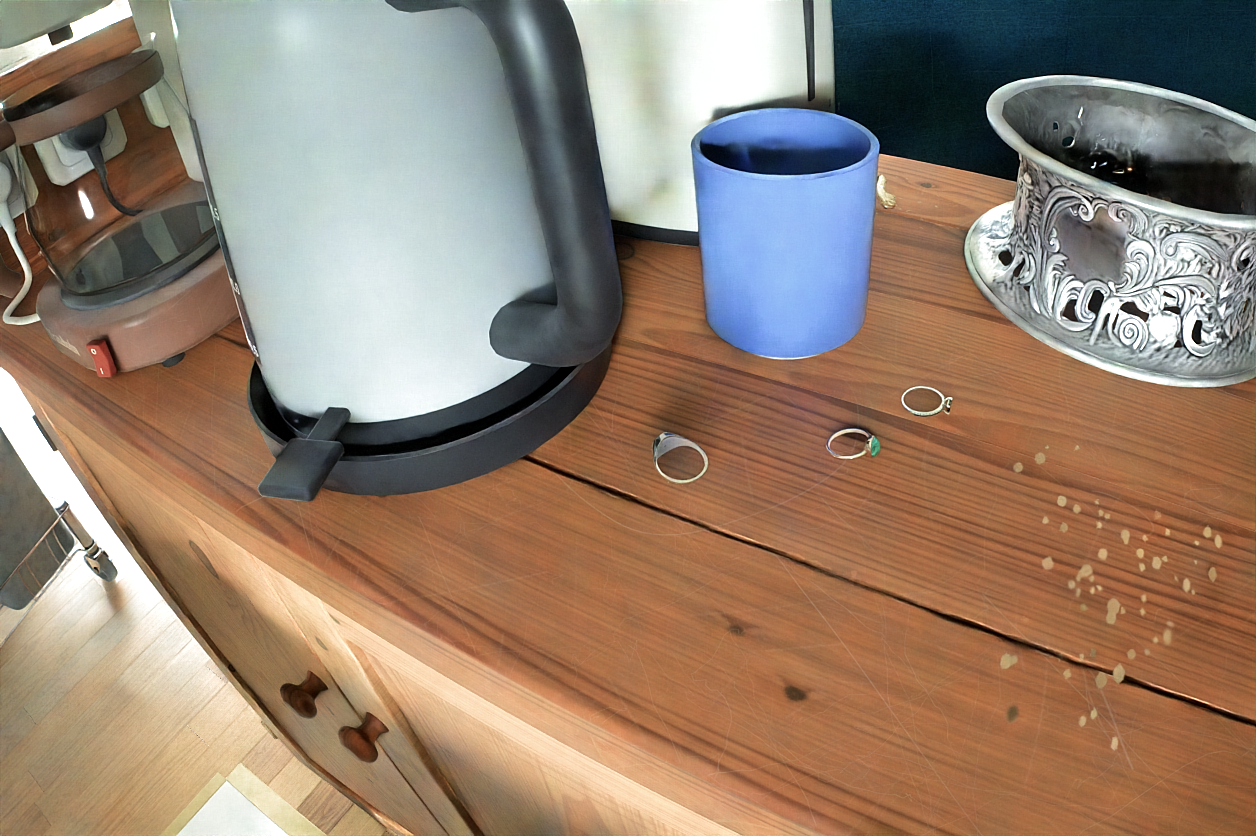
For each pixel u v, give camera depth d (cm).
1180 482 28.7
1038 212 36.5
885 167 52.1
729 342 37.7
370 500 33.8
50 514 132.7
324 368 31.1
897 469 31.6
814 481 31.7
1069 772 21.2
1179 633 23.8
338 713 57.7
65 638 137.1
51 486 173.3
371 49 24.6
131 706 124.5
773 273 33.7
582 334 27.7
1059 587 26.2
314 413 33.1
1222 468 28.9
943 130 167.5
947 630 25.8
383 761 60.5
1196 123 37.7
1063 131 41.1
